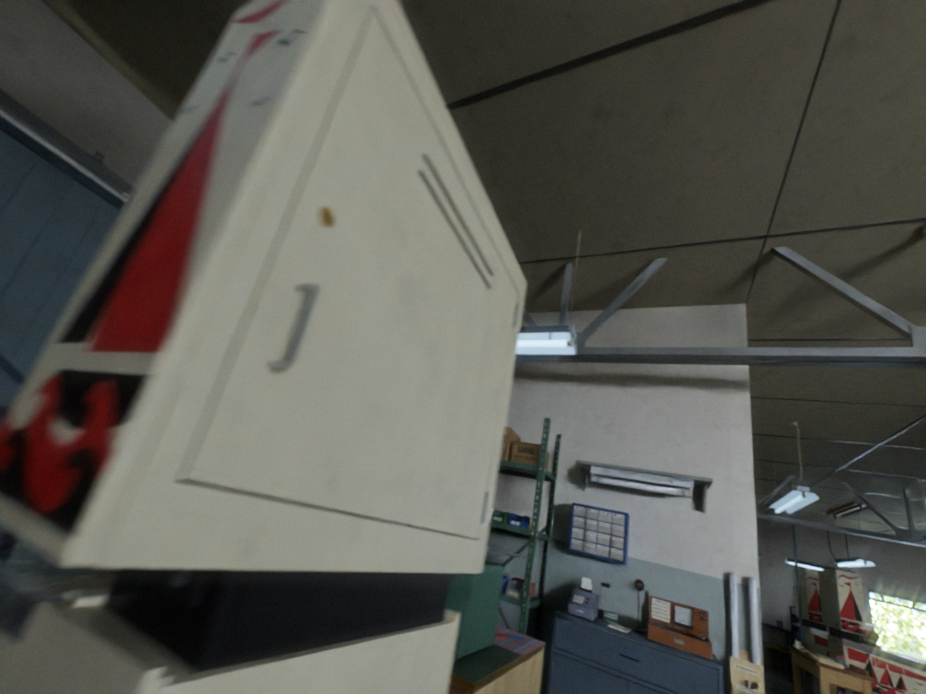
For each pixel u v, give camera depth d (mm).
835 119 1653
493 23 1624
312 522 431
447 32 1693
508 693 1060
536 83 1797
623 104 1793
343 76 464
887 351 1896
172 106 2396
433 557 660
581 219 2462
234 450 351
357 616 511
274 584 400
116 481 275
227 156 392
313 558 432
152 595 390
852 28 1389
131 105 2319
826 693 3849
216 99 481
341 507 469
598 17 1527
